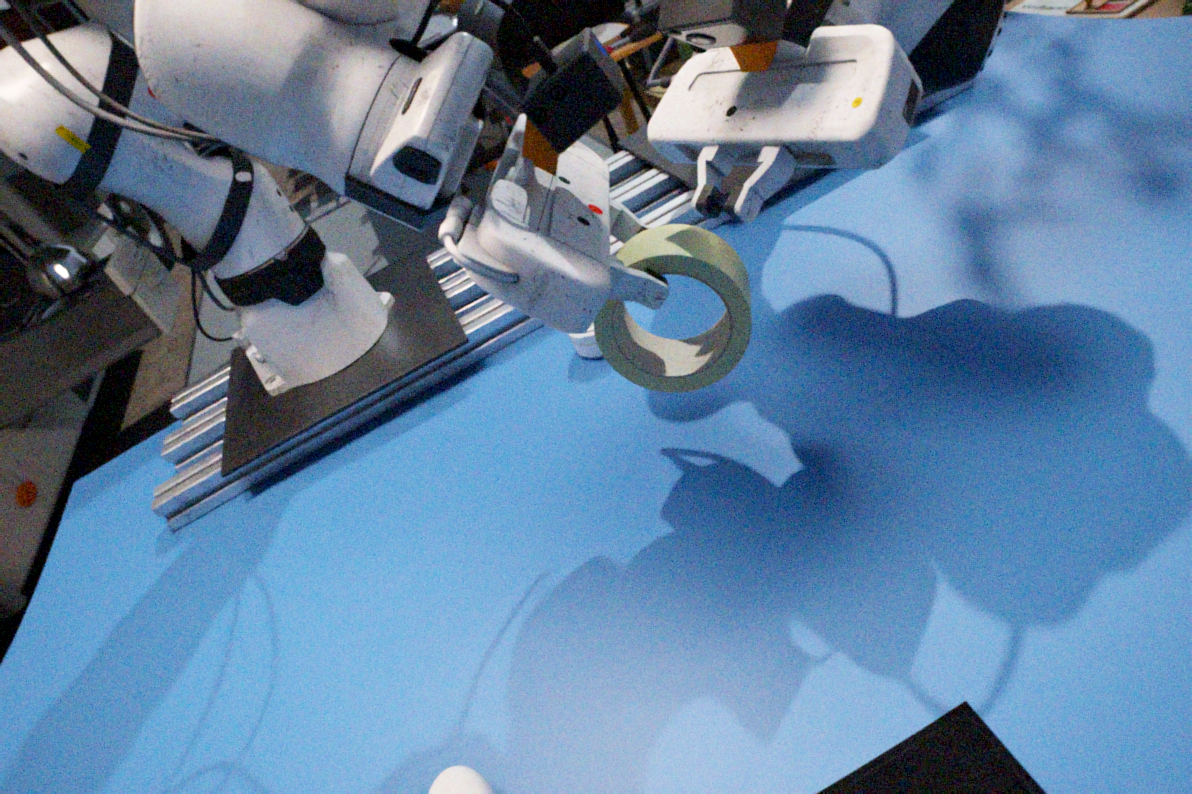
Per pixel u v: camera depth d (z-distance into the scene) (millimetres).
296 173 5216
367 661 543
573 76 360
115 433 3063
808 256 727
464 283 868
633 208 900
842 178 815
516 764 442
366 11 376
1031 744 351
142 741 560
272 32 348
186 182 652
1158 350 495
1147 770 328
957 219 686
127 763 549
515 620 522
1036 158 714
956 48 518
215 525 748
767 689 422
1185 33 788
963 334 574
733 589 478
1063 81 807
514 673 490
